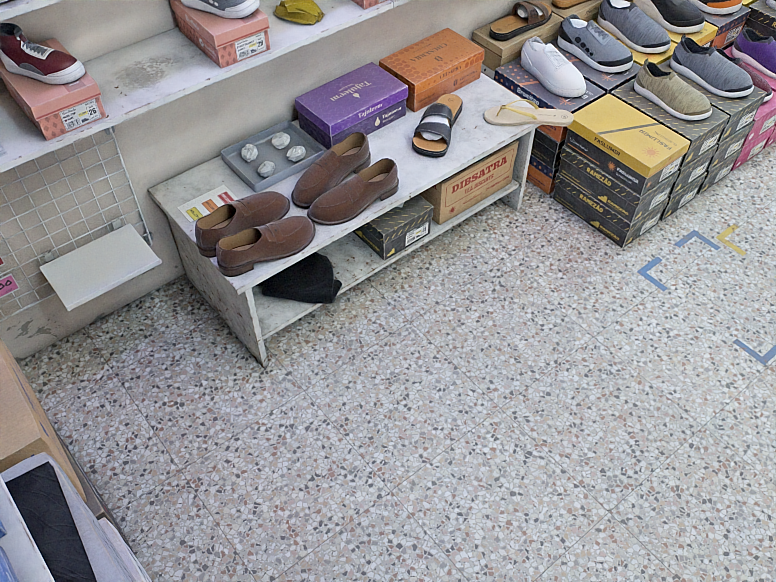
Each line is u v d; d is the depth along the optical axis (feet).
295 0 6.216
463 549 6.062
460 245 8.267
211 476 6.471
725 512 6.271
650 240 8.324
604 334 7.476
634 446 6.669
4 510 3.658
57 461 4.858
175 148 6.904
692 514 6.259
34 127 5.291
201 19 5.675
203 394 7.009
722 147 8.288
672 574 5.936
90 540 3.913
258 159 7.169
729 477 6.477
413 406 6.931
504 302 7.741
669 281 7.933
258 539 6.112
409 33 7.967
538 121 7.525
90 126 5.300
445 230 7.898
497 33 8.356
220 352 7.322
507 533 6.149
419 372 7.175
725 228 8.449
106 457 6.586
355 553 6.039
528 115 7.466
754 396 7.010
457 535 6.137
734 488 6.411
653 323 7.568
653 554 6.039
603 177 7.896
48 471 4.111
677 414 6.882
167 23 6.087
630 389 7.057
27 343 7.179
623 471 6.511
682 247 8.256
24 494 4.024
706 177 8.570
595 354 7.317
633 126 7.747
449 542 6.099
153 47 5.957
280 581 5.893
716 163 8.521
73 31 5.631
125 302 7.684
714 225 8.480
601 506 6.303
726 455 6.613
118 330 7.493
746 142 8.755
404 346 7.374
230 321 7.325
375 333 7.477
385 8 6.410
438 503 6.317
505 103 7.779
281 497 6.348
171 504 6.305
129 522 6.202
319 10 6.234
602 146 7.695
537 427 6.791
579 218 8.548
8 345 7.046
